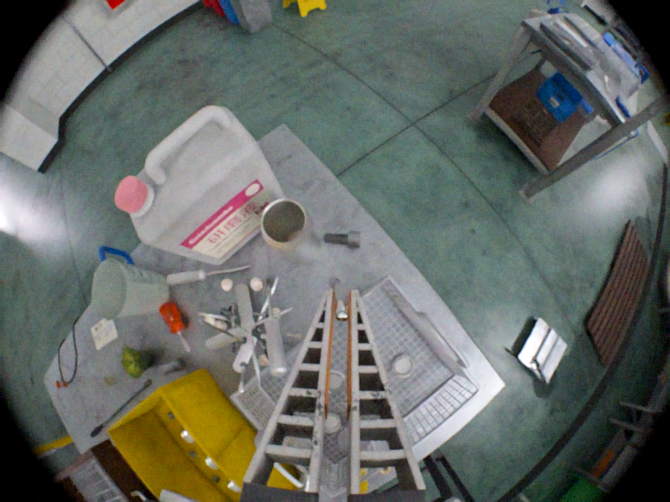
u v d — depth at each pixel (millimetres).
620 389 1046
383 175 1402
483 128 1468
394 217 1354
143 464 268
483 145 1440
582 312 1211
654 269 1226
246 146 261
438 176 1398
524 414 1107
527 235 1321
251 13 1497
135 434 308
